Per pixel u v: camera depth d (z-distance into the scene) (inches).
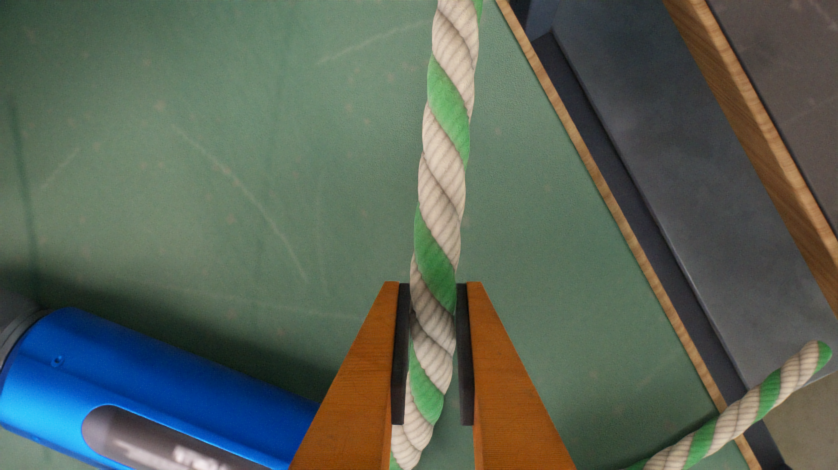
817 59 10.89
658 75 34.02
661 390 9.32
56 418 8.31
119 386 8.38
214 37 9.80
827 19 10.86
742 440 9.40
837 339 33.52
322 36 9.65
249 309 9.85
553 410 9.47
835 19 10.85
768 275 33.76
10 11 10.09
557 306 9.43
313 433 3.79
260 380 9.12
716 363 34.79
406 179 9.59
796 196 11.19
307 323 9.77
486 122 9.46
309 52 9.67
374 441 3.73
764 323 33.83
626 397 9.37
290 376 9.82
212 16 9.80
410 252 9.61
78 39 10.00
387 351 4.53
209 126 9.84
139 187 9.96
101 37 9.96
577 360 9.42
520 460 3.59
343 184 9.67
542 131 9.39
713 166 33.88
